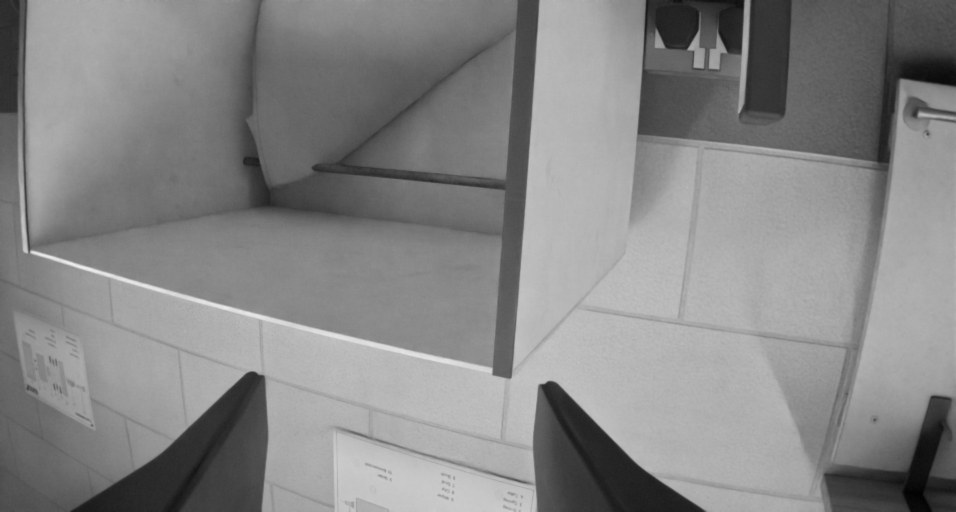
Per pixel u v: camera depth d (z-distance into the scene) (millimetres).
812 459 739
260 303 455
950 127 594
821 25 662
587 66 445
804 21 669
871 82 651
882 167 661
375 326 426
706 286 764
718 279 757
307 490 1067
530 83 331
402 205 847
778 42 375
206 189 802
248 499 80
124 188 670
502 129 780
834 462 696
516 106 336
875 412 670
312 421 1033
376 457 990
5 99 1291
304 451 1052
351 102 763
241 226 748
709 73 683
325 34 719
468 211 813
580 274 510
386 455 981
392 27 696
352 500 1026
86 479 1392
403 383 950
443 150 813
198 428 72
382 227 802
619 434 835
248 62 840
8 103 1287
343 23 704
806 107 686
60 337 1314
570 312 493
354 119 780
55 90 558
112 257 548
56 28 544
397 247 687
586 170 482
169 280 492
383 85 747
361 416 991
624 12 566
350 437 1003
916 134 611
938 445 638
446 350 392
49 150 563
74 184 600
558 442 83
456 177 746
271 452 1085
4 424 1550
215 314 1081
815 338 720
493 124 783
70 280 1262
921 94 601
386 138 841
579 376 844
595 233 549
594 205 529
